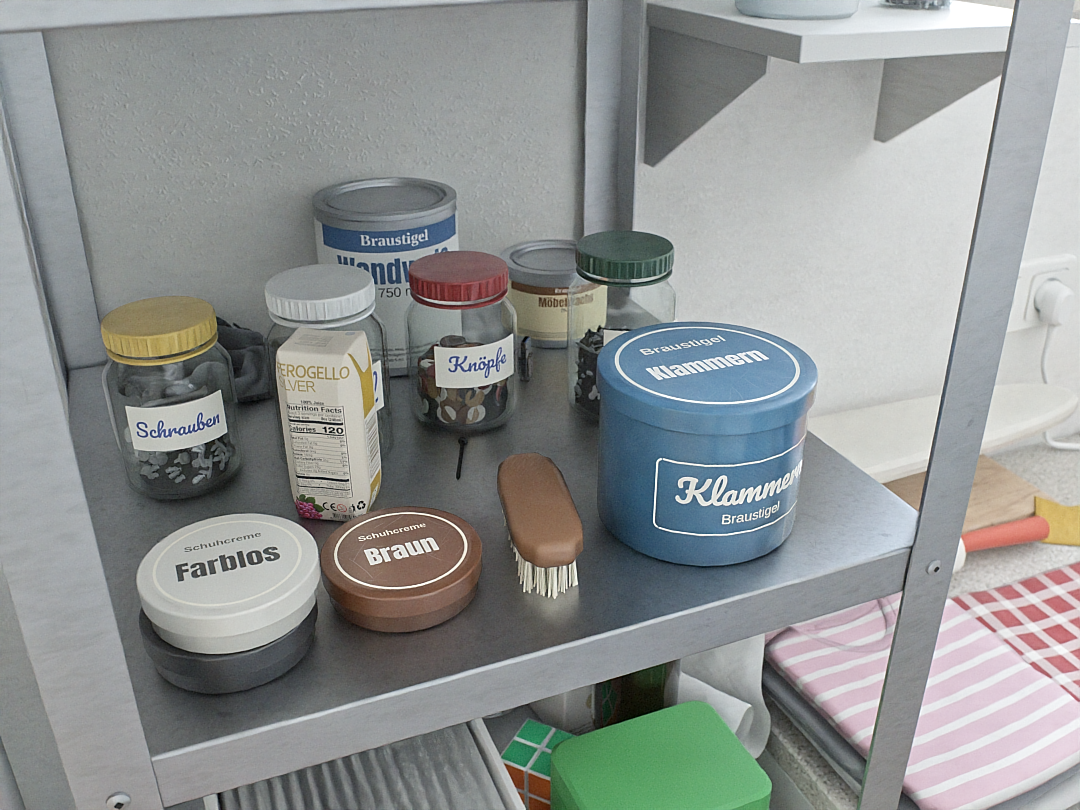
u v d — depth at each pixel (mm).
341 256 700
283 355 527
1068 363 1209
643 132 864
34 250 679
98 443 651
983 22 712
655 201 897
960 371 500
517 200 847
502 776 717
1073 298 1105
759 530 530
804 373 527
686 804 677
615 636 490
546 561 495
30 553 357
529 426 670
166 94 710
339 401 531
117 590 517
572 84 822
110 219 731
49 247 709
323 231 703
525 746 797
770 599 522
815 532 562
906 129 913
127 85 697
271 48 723
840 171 960
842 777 773
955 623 863
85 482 609
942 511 541
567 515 516
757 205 940
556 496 532
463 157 813
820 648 841
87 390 719
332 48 739
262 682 454
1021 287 1108
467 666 468
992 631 916
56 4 292
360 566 496
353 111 764
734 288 971
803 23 695
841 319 1039
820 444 648
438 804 720
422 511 538
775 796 842
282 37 723
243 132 741
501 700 479
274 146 753
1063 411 1073
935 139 987
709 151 897
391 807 702
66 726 392
